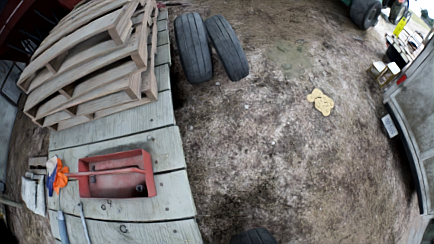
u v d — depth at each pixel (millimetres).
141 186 534
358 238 707
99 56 515
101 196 505
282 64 2042
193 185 1251
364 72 1988
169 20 2814
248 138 1498
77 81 588
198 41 1268
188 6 3148
